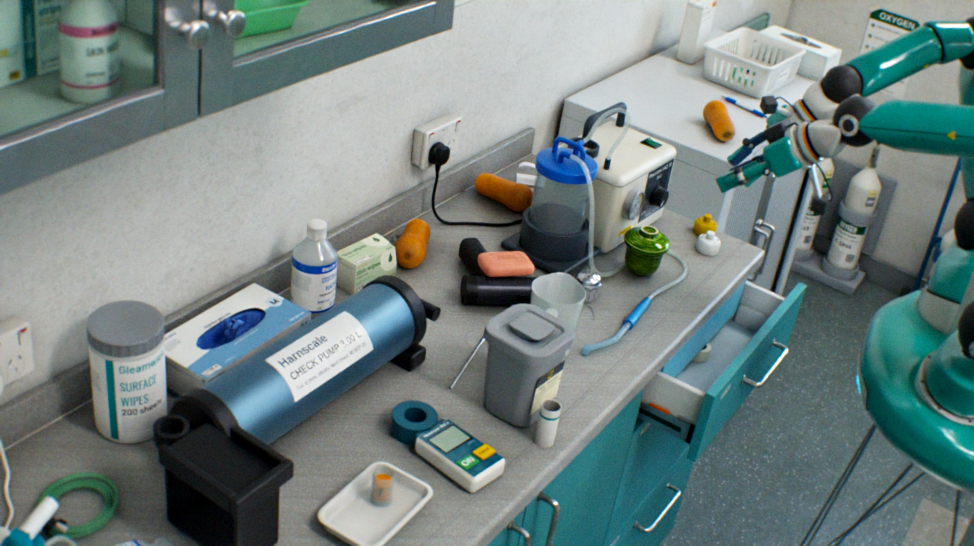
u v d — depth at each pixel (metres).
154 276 1.576
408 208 2.087
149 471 1.421
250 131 1.639
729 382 1.856
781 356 2.021
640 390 1.855
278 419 1.427
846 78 1.793
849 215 3.850
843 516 2.878
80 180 1.383
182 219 1.583
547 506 1.661
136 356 1.393
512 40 2.217
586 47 2.527
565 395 1.691
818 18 3.825
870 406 1.774
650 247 1.988
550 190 2.100
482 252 1.950
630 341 1.845
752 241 2.817
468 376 1.702
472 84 2.149
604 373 1.755
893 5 3.644
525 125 2.413
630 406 1.840
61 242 1.394
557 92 2.487
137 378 1.411
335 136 1.829
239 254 1.729
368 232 1.998
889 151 3.842
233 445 1.313
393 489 1.455
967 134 1.373
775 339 2.086
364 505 1.421
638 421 1.957
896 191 3.879
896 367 1.777
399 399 1.630
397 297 1.643
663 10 2.842
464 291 1.866
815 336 3.669
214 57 1.059
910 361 1.793
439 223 2.116
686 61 2.831
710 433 1.886
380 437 1.549
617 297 1.963
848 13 3.752
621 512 2.083
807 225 3.985
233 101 1.108
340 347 1.529
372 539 1.369
